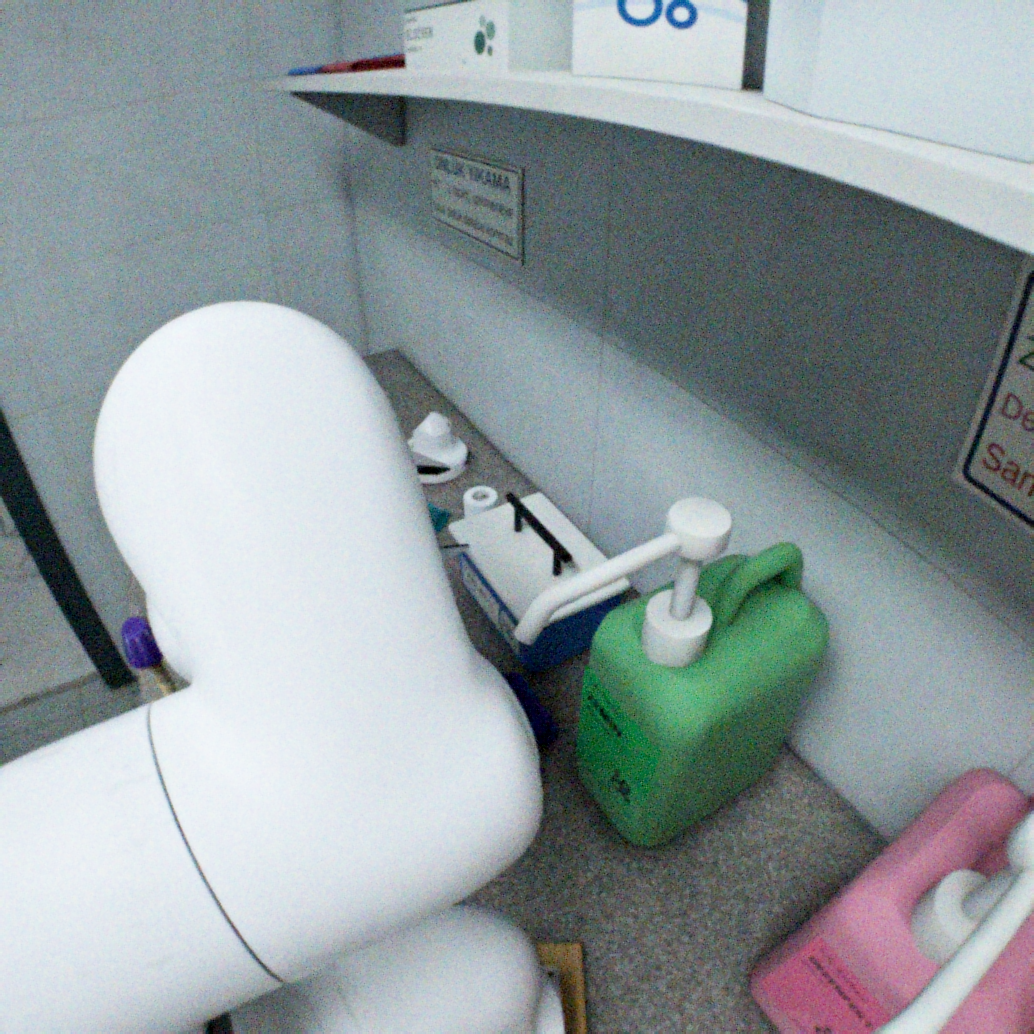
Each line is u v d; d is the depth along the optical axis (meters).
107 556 1.549
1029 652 0.392
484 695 0.149
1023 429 0.357
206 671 0.128
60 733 1.595
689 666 0.472
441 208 1.010
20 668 1.762
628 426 0.773
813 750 0.644
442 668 0.141
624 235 0.662
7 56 0.896
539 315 0.867
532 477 1.041
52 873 0.102
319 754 0.125
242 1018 0.204
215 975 0.110
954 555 0.438
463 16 0.467
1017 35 0.197
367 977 0.249
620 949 0.507
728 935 0.511
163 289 1.296
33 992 0.094
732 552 0.677
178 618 0.128
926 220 0.373
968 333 0.376
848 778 0.604
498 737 0.146
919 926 0.296
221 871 0.113
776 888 0.544
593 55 0.369
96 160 1.064
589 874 0.567
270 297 1.445
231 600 0.123
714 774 0.531
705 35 0.345
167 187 1.179
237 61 1.103
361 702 0.129
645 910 0.536
